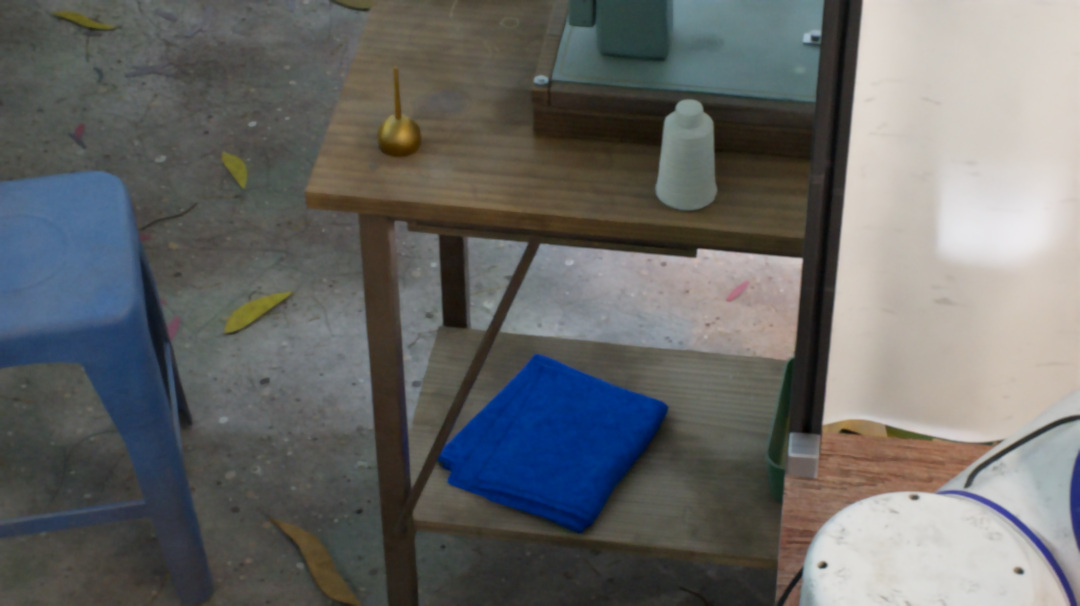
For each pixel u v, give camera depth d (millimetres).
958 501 1675
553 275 3454
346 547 3062
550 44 2503
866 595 1609
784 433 2910
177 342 3355
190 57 3864
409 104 2527
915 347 2117
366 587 3011
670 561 3038
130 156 3672
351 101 2532
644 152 2462
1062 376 2124
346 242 3514
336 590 2998
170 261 3486
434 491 2854
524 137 2483
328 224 3545
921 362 2125
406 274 3459
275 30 3917
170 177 3632
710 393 2974
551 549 3056
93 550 3062
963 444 2167
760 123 2429
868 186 2011
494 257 3485
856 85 1935
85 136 3711
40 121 3741
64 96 3789
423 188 2422
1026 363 2112
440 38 2616
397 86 2425
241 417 3242
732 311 3392
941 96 1938
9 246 2812
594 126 2465
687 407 2956
